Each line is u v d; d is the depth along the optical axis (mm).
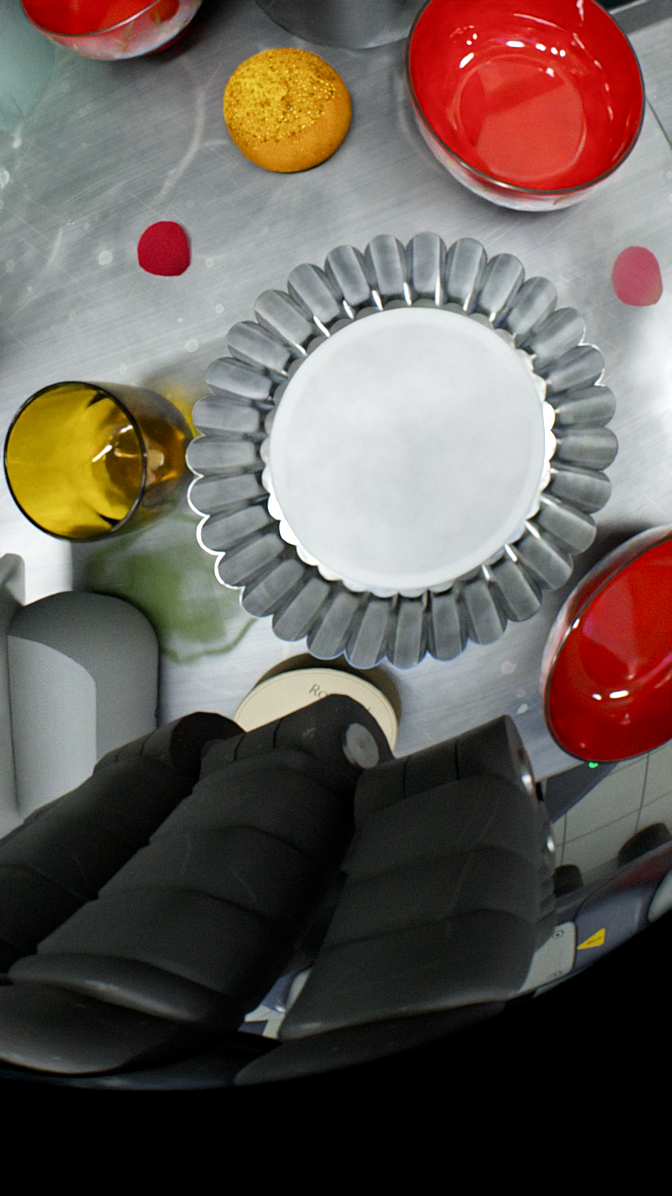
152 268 387
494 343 298
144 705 297
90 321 398
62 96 445
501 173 293
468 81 310
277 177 368
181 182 392
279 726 52
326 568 308
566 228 293
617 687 201
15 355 415
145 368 376
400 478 303
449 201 324
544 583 219
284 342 320
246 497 316
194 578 336
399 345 319
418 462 301
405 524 296
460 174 268
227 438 312
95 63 440
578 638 222
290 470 328
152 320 381
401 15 323
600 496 217
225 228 375
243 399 317
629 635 209
